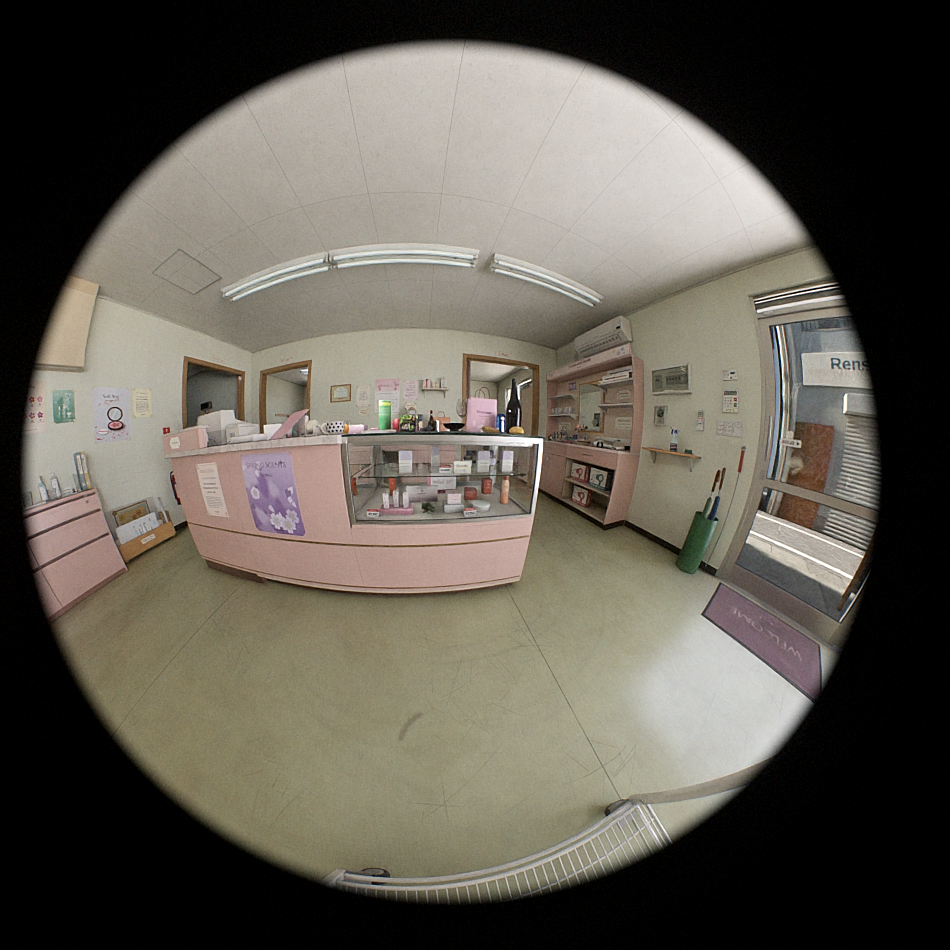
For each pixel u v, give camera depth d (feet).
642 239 1.265
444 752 0.756
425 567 2.871
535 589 3.255
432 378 8.255
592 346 5.675
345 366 7.497
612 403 5.327
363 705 1.169
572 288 3.668
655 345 3.415
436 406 8.579
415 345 7.771
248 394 6.625
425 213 1.959
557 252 2.649
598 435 6.664
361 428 3.588
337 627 2.221
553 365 8.840
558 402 9.179
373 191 1.257
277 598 2.387
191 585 1.605
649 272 1.987
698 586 1.893
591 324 5.480
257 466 2.111
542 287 4.181
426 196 1.536
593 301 3.987
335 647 1.869
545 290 4.293
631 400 4.838
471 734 0.951
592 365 5.706
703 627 1.091
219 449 1.801
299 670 1.340
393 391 8.134
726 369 1.536
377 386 7.968
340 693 1.239
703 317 1.624
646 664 1.155
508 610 2.817
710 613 1.203
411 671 1.735
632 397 4.773
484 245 2.884
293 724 0.665
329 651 1.777
